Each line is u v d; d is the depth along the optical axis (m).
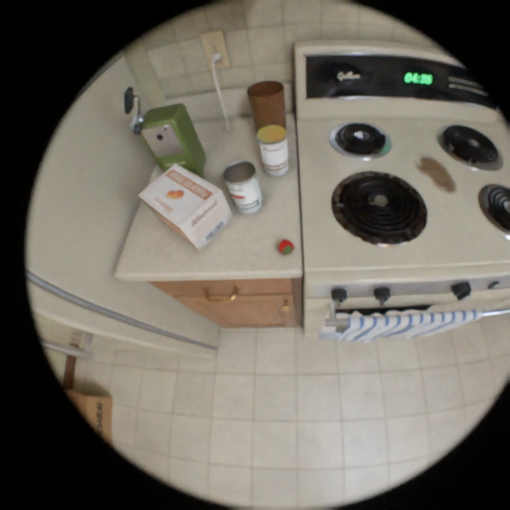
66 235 0.410
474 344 1.165
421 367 1.147
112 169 0.542
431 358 1.162
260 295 0.699
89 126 0.452
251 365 1.229
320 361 1.213
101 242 0.509
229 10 0.502
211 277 0.513
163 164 0.583
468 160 0.660
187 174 0.516
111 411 1.128
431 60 0.538
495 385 1.035
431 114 0.697
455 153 0.677
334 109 0.706
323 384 1.156
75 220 0.434
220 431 1.078
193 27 0.536
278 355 1.244
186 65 0.636
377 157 0.629
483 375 1.077
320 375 1.179
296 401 1.127
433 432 0.984
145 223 0.587
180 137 0.520
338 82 0.628
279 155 0.570
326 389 1.143
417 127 0.692
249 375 1.205
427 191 0.560
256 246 0.525
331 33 0.564
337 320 0.578
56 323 0.409
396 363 1.171
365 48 0.541
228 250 0.525
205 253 0.526
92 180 0.478
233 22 0.536
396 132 0.683
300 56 0.568
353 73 0.603
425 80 0.598
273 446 1.032
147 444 1.048
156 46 0.569
